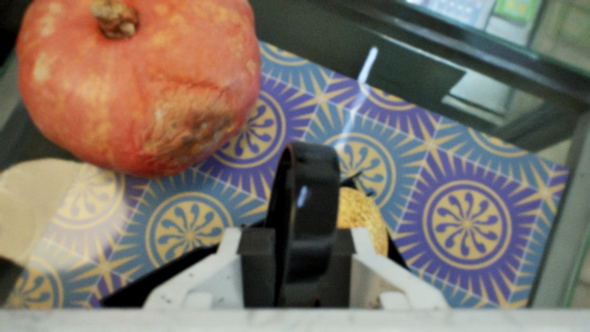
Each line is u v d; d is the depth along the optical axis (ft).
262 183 1.130
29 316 0.230
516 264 1.087
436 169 1.137
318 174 0.298
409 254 1.093
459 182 1.130
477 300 1.070
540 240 1.099
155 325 0.221
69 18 0.868
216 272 0.316
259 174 1.135
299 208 0.285
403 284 0.298
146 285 0.811
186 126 0.895
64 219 1.112
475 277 1.081
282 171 0.396
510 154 1.145
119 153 0.880
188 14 0.877
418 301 0.279
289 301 0.311
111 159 0.901
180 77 0.851
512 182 1.130
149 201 1.121
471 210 1.115
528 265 1.087
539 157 1.143
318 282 0.299
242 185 1.129
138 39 0.856
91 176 1.134
